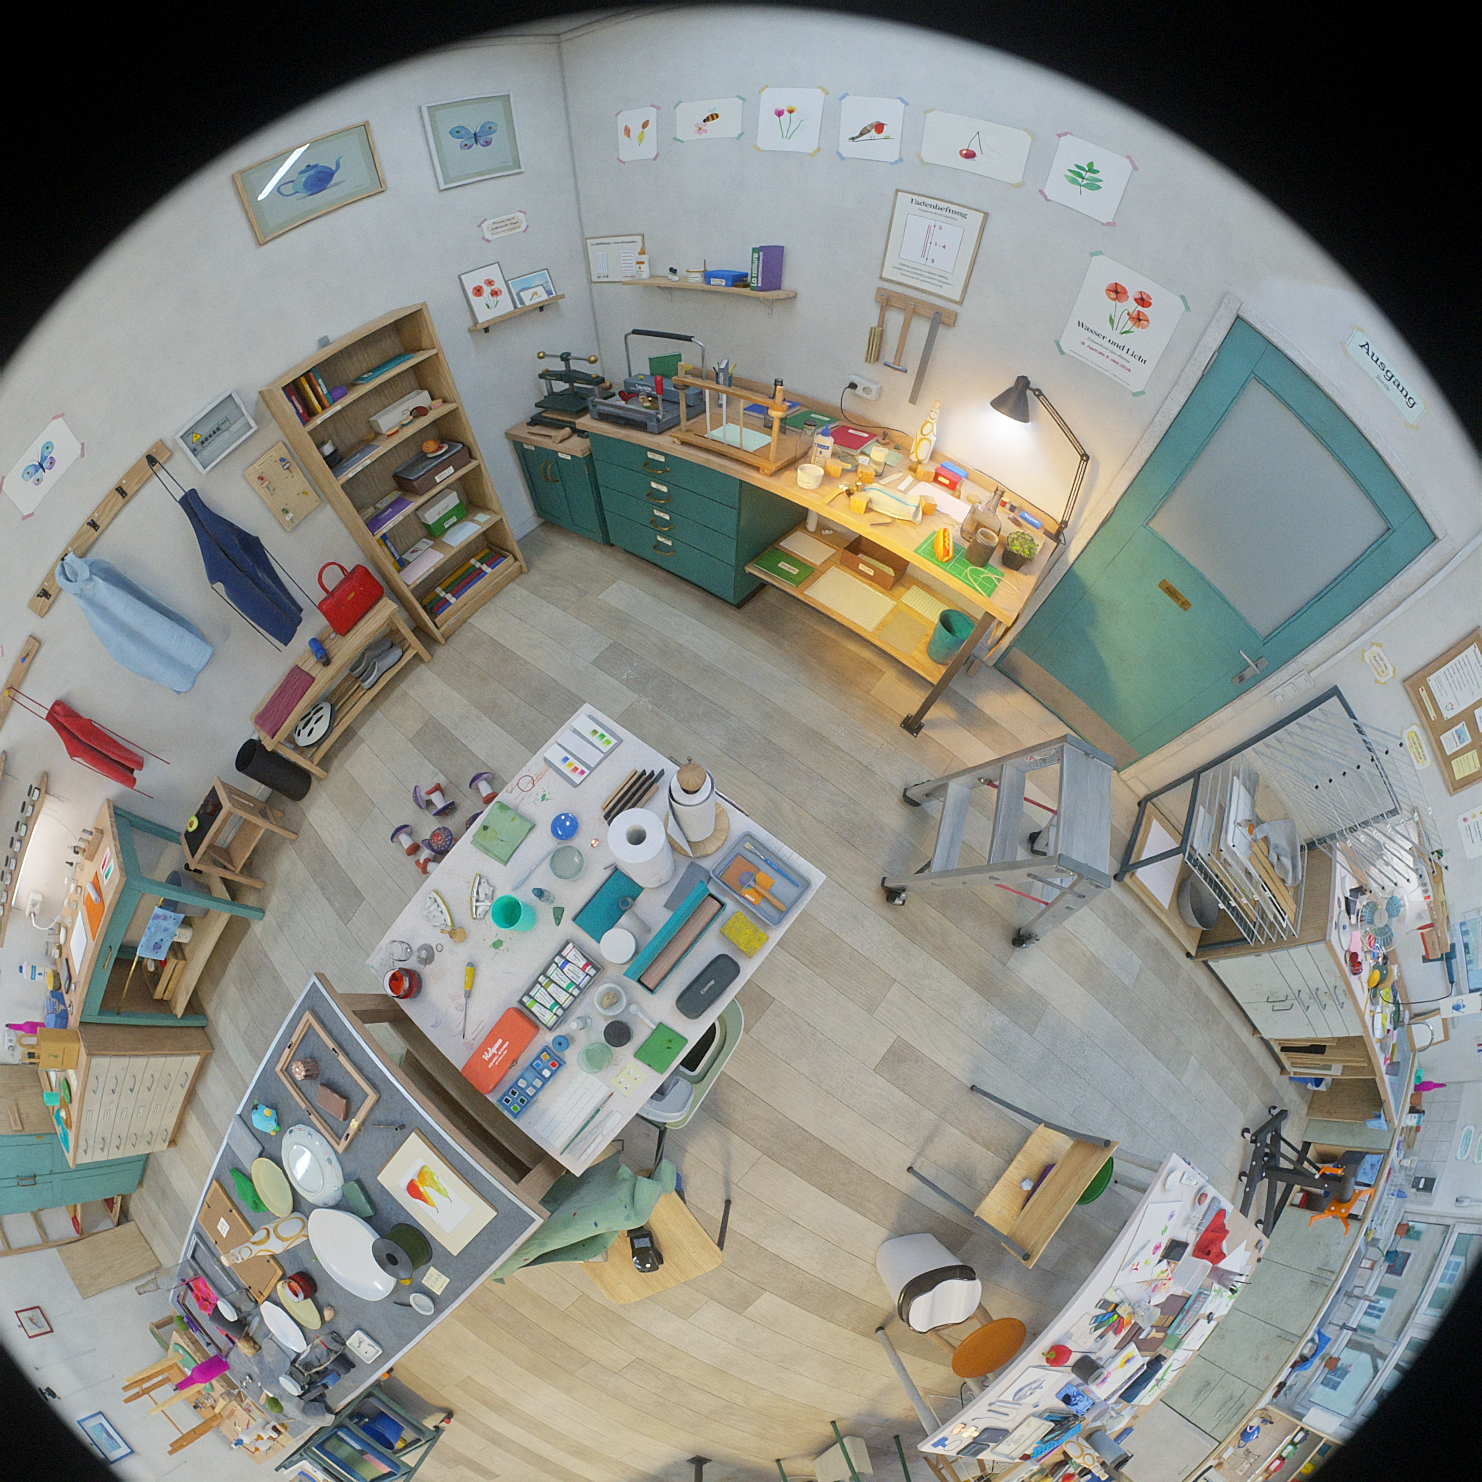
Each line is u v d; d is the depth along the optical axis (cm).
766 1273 144.5
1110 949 176.1
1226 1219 75.5
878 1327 134.8
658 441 137.8
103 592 57.4
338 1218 69.7
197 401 47.1
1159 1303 69.6
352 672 191.3
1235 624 97.3
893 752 198.5
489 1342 129.7
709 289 100.6
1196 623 111.8
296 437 85.6
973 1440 60.8
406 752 199.0
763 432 133.8
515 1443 108.0
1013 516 126.7
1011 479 125.8
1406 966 70.3
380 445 113.2
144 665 88.6
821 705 203.9
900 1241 143.5
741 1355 132.5
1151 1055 162.3
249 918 177.7
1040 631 175.1
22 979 62.3
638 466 158.1
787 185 50.9
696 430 134.0
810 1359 131.0
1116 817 192.4
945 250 56.5
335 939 176.5
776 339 123.7
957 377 102.0
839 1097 163.7
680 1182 146.7
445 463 141.5
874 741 199.7
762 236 77.2
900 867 185.8
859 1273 143.4
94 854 92.8
